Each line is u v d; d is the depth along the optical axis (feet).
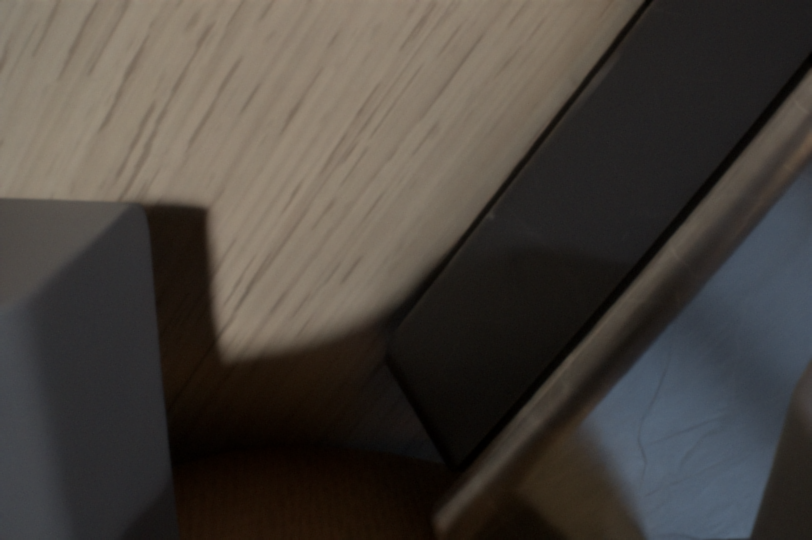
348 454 0.699
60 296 0.196
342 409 0.691
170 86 0.467
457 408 0.572
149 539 0.275
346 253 0.592
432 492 0.680
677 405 0.542
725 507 0.686
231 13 0.455
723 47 0.492
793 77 0.463
